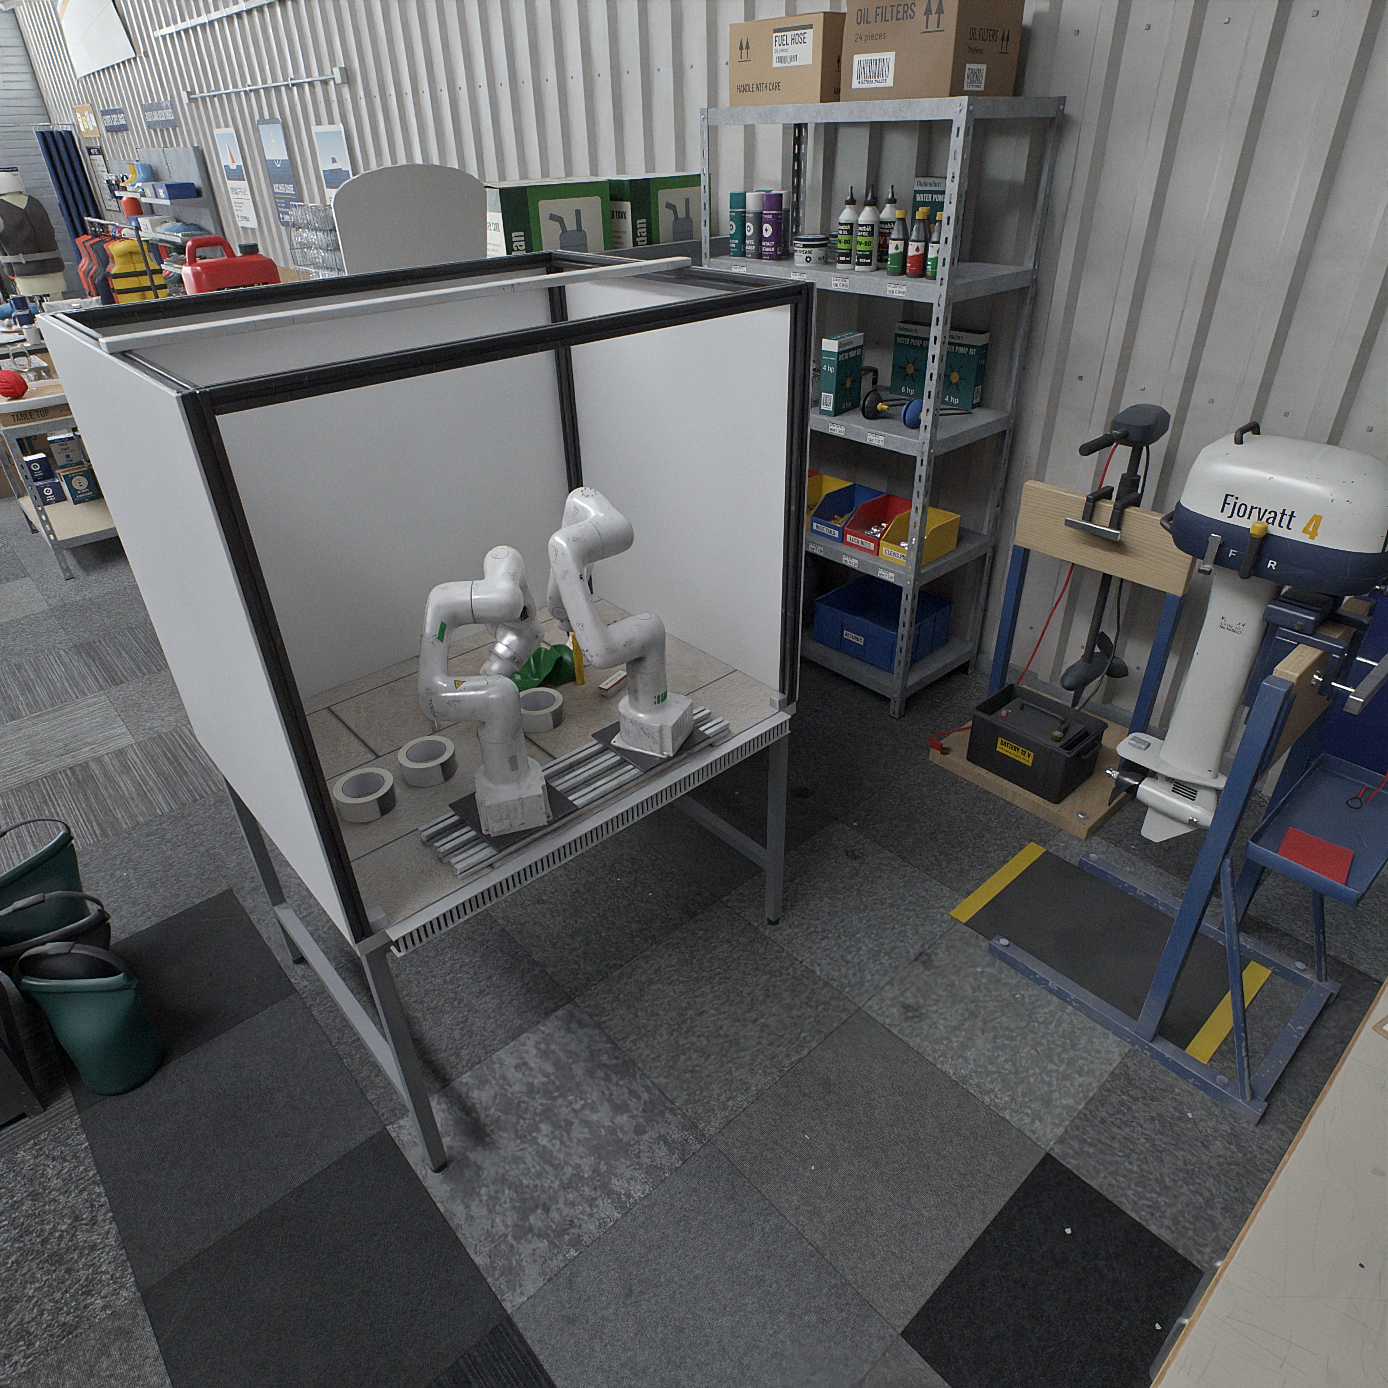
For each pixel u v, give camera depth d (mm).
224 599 1211
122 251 6346
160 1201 1835
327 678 2146
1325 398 2340
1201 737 1924
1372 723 2561
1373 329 2227
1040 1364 1557
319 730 2013
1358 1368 765
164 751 3194
